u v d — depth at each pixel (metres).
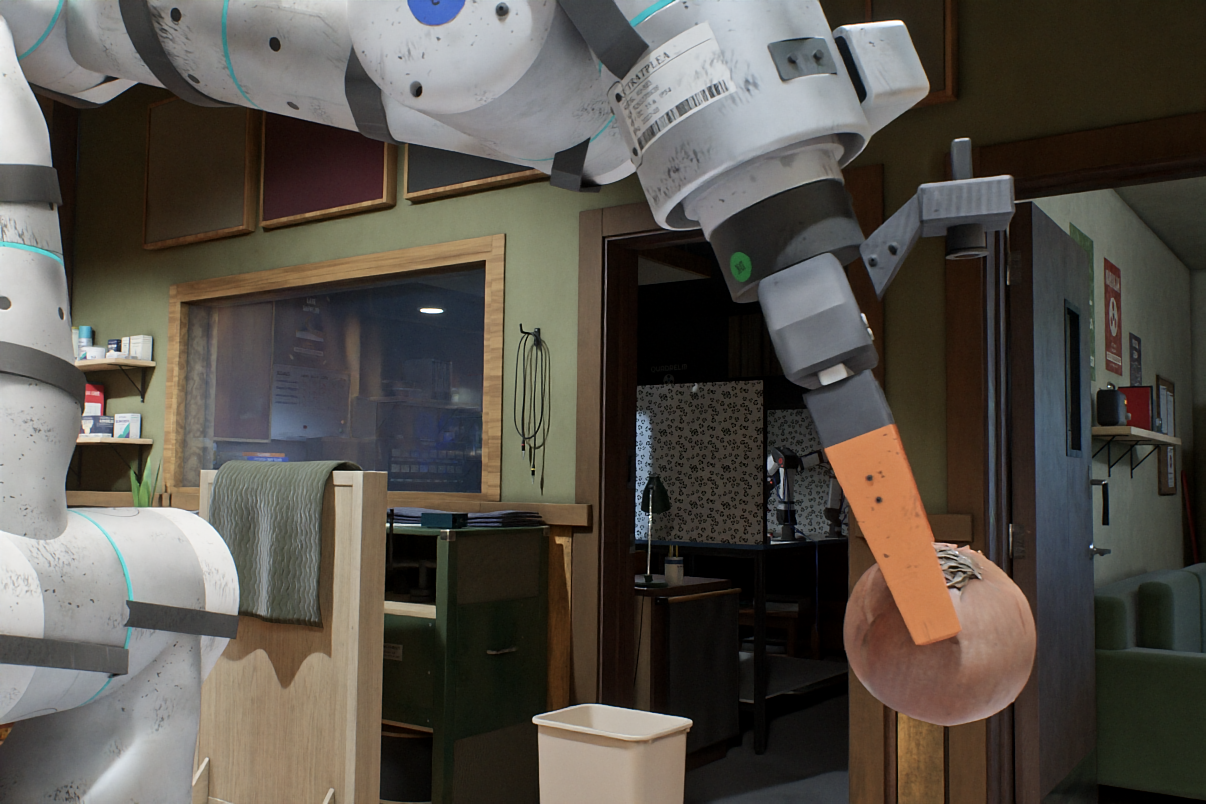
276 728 3.378
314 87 0.636
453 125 0.525
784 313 0.428
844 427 0.418
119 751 0.664
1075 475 3.777
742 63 0.440
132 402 5.619
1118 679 4.034
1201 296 6.999
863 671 0.451
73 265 6.046
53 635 0.604
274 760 3.374
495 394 4.226
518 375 4.182
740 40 0.441
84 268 5.950
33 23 0.698
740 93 0.439
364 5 0.498
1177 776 3.907
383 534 3.284
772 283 0.445
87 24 0.693
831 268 0.436
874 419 0.415
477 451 8.238
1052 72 3.132
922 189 0.450
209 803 3.534
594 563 3.906
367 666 3.219
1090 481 3.973
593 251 3.991
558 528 4.027
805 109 0.440
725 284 7.747
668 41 0.448
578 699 3.911
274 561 3.336
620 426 3.993
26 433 0.626
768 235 0.454
